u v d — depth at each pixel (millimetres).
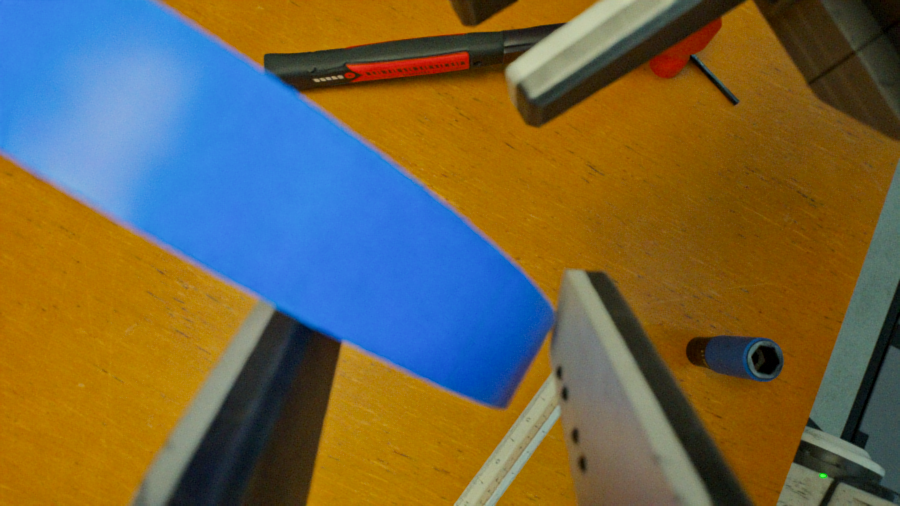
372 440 408
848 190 460
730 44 466
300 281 51
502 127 442
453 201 432
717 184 451
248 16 435
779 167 457
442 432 412
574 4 459
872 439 1258
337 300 53
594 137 447
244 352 66
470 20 107
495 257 65
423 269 58
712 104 459
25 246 403
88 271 405
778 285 446
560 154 443
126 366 400
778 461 430
